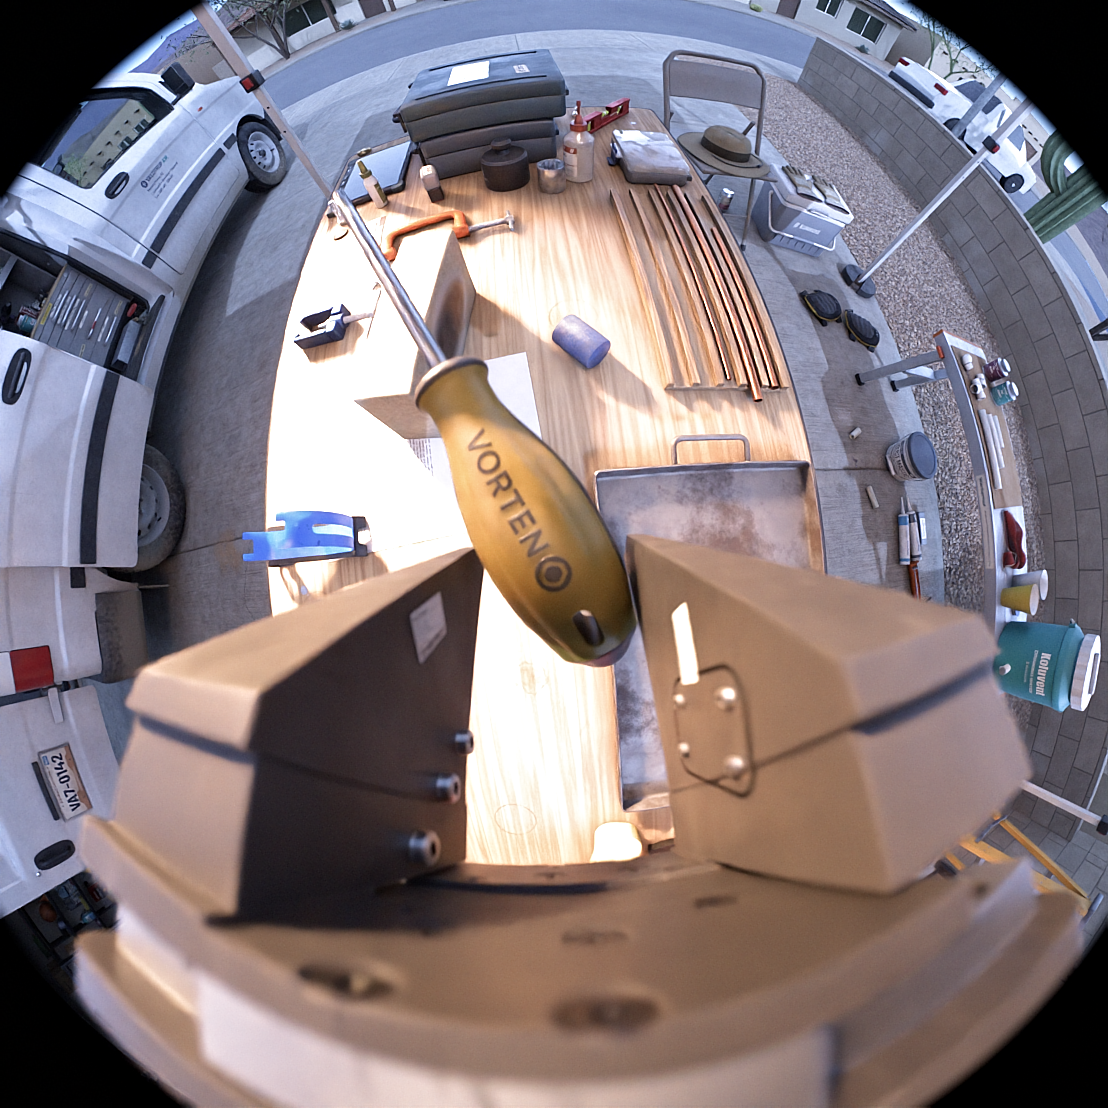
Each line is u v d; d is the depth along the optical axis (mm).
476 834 379
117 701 1276
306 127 1276
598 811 372
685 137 644
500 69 218
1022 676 414
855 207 1037
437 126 274
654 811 369
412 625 56
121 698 1270
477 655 380
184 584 1210
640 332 374
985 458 545
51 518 404
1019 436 970
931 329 1022
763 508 363
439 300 286
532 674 377
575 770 374
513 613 379
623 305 375
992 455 523
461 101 235
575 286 378
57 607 467
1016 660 446
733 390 368
